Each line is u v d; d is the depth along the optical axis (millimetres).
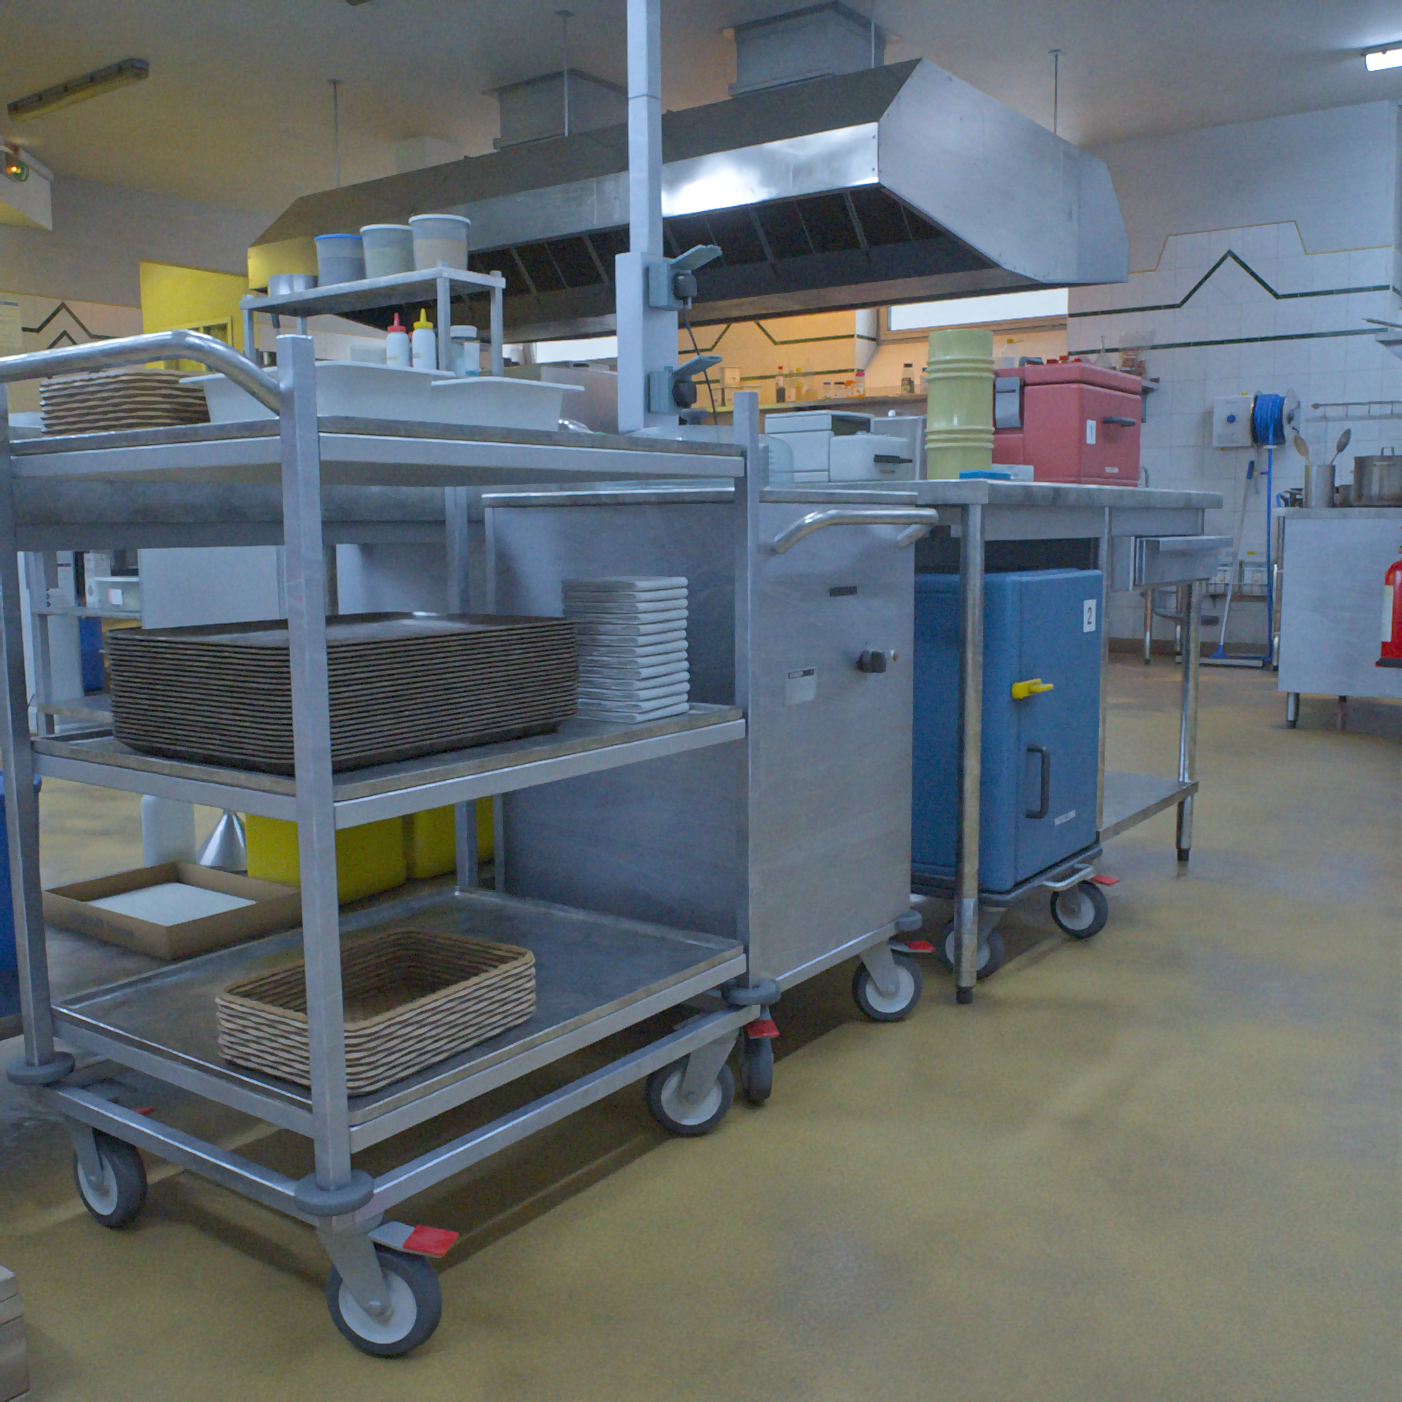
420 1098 1416
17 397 9009
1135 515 2950
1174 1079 2088
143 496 1837
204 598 4483
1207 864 3400
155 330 11270
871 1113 1982
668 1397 1333
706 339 10568
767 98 5683
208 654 1442
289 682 1386
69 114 7806
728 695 1943
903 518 2057
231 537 1996
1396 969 2585
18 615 1580
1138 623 8879
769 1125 1945
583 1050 2231
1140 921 2921
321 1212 1303
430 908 2109
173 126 8089
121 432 1431
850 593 2098
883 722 2212
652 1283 1538
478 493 2337
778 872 1989
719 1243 1624
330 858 1294
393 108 7819
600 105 7461
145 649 1504
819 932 2095
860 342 9887
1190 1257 1578
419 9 6310
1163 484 8688
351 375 1325
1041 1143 1878
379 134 8337
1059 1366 1375
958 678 2369
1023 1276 1544
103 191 9388
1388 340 5462
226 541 1990
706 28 6602
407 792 1371
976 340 2542
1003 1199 1723
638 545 2006
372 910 2057
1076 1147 1864
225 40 6667
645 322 2529
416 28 6554
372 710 1454
